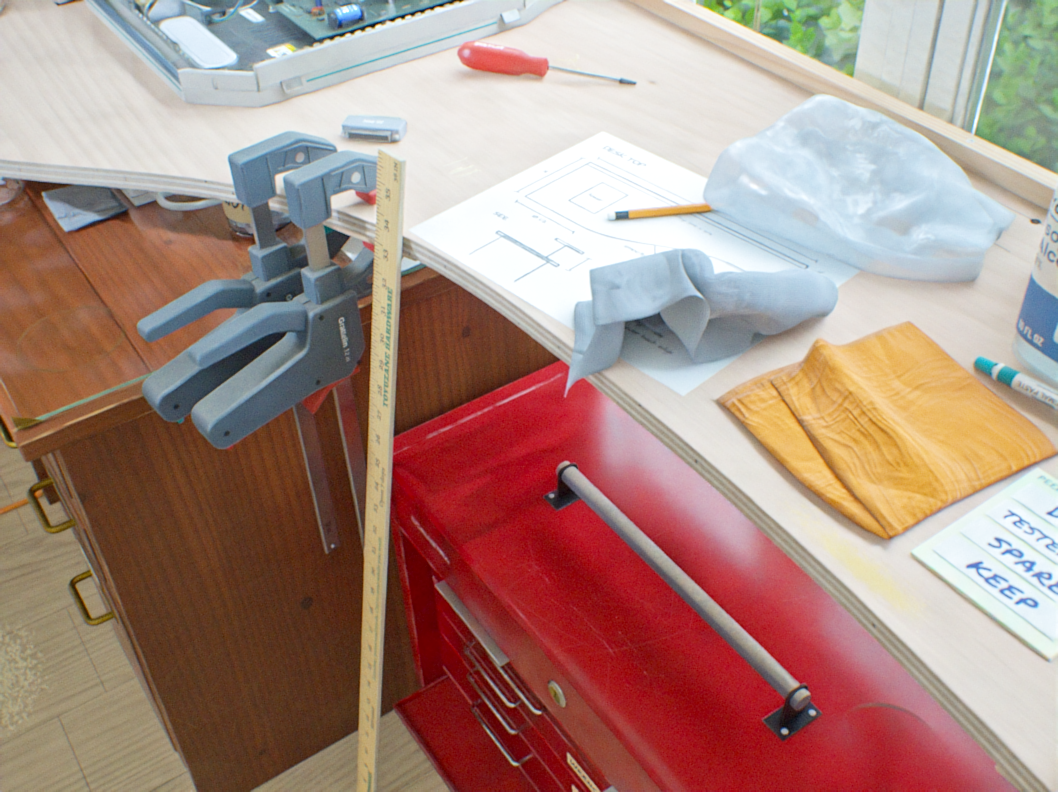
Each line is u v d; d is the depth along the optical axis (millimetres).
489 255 869
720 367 760
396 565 1392
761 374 747
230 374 984
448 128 1023
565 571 1068
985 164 919
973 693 566
